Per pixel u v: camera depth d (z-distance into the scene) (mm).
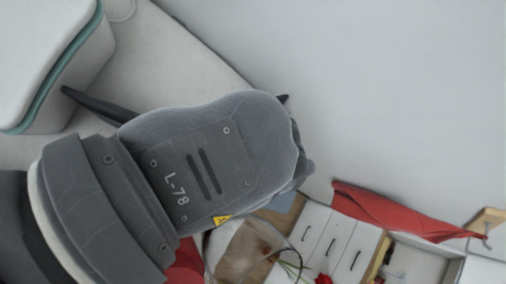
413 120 187
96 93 172
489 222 190
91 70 145
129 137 53
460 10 58
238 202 73
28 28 57
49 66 81
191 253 108
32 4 52
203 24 232
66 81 111
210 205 64
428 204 360
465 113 120
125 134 54
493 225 186
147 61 206
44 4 60
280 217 1476
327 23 148
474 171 164
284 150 83
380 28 120
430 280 785
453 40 80
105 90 179
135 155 52
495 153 114
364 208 461
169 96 231
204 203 62
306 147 498
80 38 98
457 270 516
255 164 74
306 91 273
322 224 1317
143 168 52
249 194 75
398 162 293
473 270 393
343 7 123
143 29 194
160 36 210
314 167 136
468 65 84
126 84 194
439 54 100
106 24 123
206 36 258
